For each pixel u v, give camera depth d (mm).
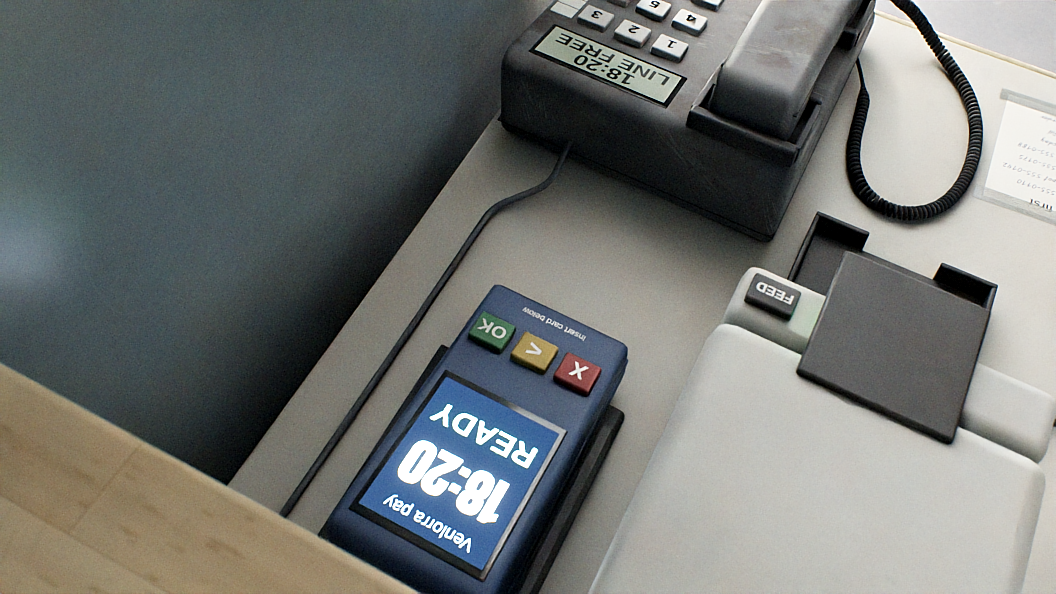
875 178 616
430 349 535
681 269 572
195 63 387
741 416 379
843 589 345
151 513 286
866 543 355
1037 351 554
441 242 574
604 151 585
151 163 385
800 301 414
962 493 367
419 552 423
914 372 390
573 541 482
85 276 376
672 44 593
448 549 424
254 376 521
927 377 389
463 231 579
